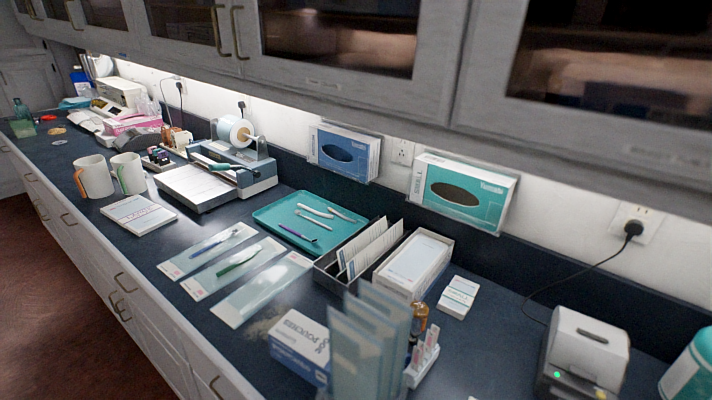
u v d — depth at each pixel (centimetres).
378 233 101.1
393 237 99.6
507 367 71.5
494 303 86.8
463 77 49.4
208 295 86.2
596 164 44.4
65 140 171.8
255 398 64.4
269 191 133.8
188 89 163.0
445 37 48.4
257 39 73.5
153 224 109.8
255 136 142.4
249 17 72.3
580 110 42.2
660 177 39.5
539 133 45.4
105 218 114.3
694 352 60.8
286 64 70.6
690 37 37.1
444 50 49.2
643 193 42.4
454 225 94.4
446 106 52.6
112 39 120.8
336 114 69.8
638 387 68.5
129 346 168.4
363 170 101.6
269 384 66.8
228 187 125.4
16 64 262.6
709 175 36.5
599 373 60.6
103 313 185.3
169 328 96.3
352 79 61.4
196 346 75.3
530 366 71.8
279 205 124.0
